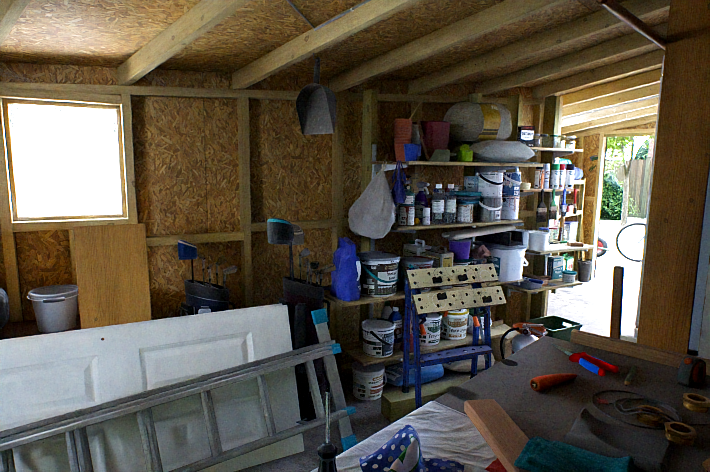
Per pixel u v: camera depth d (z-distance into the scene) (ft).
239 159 9.846
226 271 8.842
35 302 7.559
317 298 9.056
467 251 10.505
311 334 9.088
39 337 6.907
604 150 21.190
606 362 4.322
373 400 10.371
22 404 6.710
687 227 5.018
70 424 6.383
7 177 7.870
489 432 3.097
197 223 9.680
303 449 8.436
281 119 10.228
